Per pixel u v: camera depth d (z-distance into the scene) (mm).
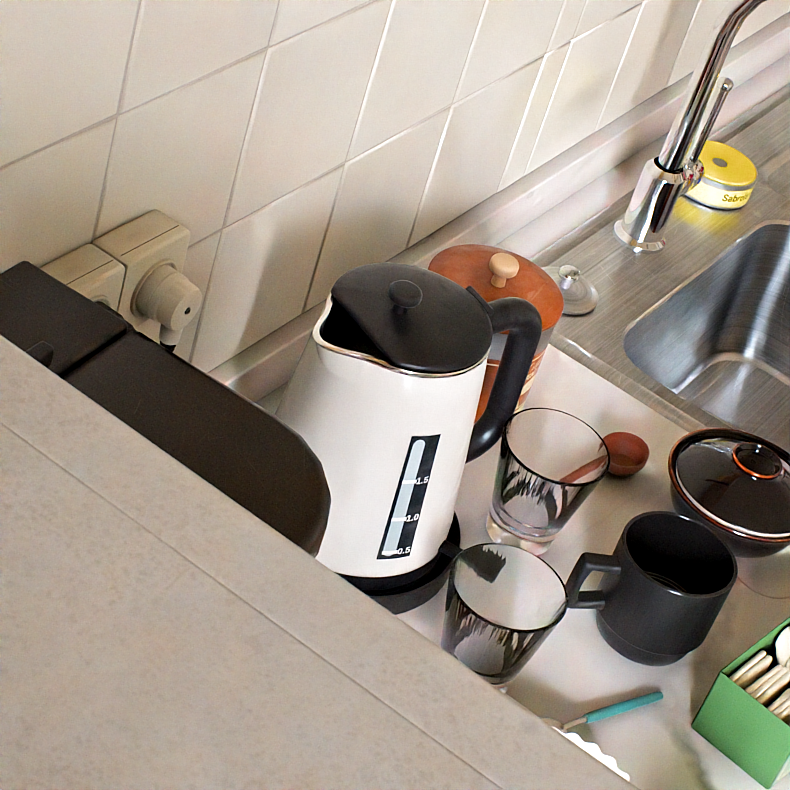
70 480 704
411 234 1740
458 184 1764
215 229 1424
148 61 1224
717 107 1914
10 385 734
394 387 1356
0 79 1106
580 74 1864
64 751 612
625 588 1462
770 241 2063
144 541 690
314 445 1400
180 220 1373
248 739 634
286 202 1496
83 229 1272
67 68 1155
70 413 731
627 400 1750
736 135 2166
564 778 656
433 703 666
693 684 1497
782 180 2129
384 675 671
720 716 1438
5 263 1217
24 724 616
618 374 1769
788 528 1572
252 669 658
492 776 649
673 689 1487
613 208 1982
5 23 1081
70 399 737
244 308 1539
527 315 1456
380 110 1542
